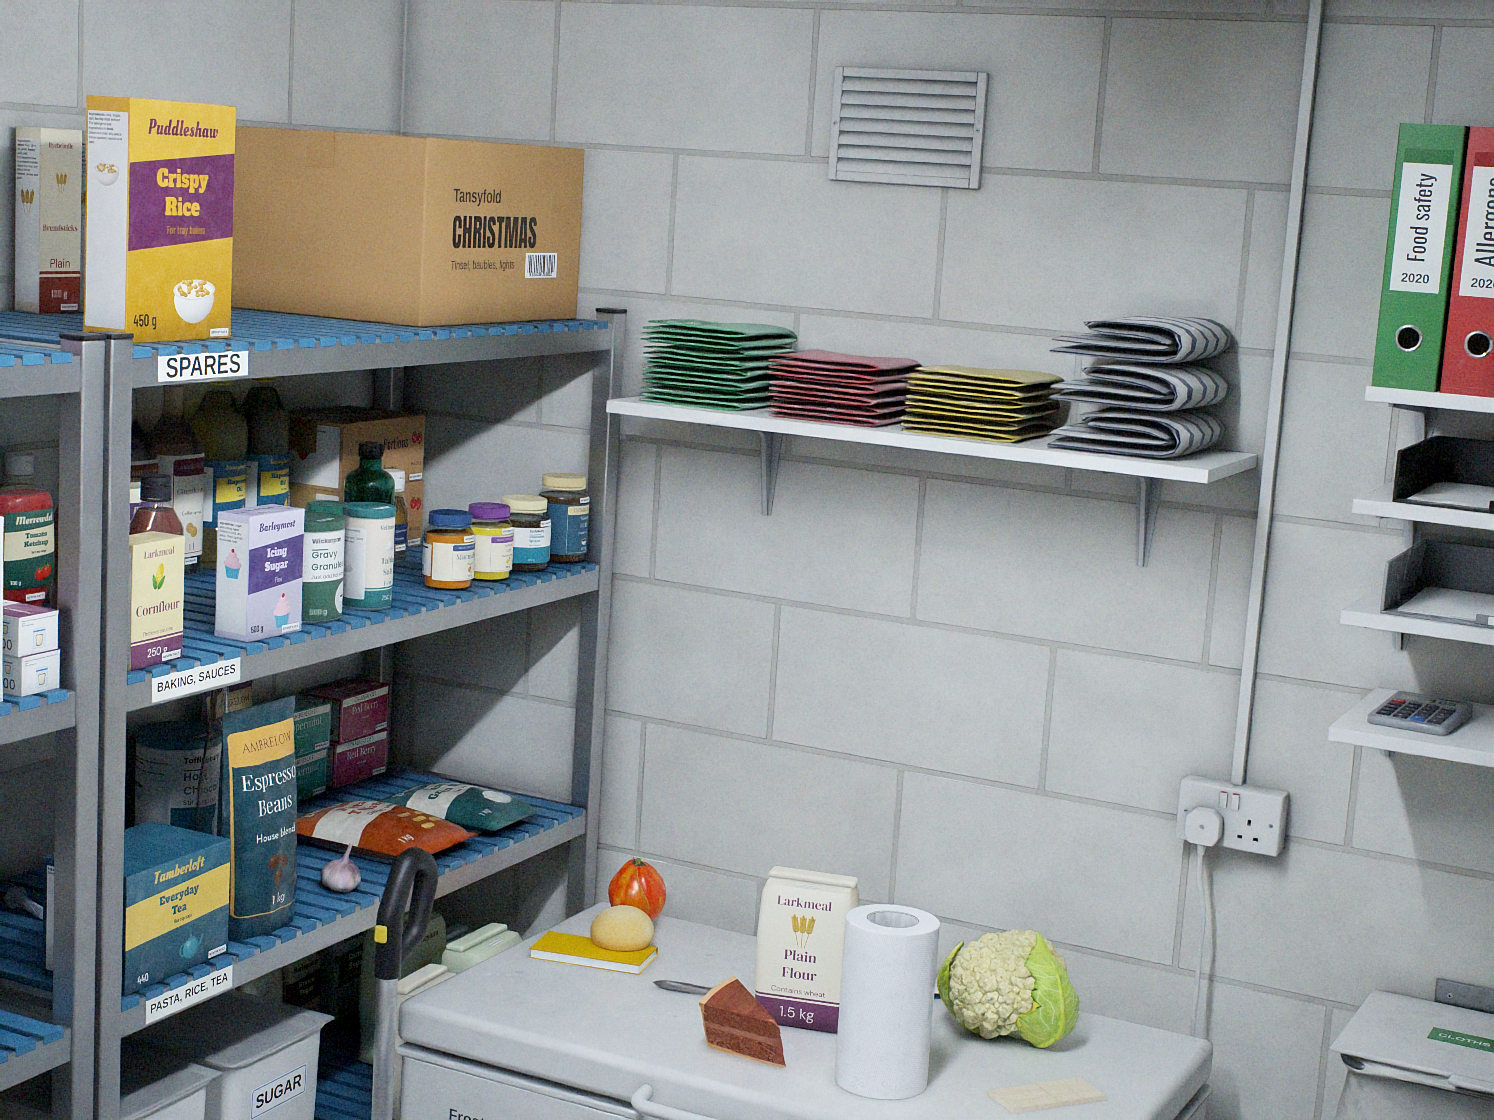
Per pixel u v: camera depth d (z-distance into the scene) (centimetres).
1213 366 316.3
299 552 291.7
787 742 353.9
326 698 364.9
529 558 344.4
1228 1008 326.7
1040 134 323.5
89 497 253.8
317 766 361.1
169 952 279.2
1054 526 329.7
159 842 284.0
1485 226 270.1
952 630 339.0
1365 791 313.9
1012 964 306.5
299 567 292.1
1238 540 317.7
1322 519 312.0
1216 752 322.8
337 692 367.9
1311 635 314.7
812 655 350.1
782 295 345.0
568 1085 303.7
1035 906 338.3
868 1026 287.9
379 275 316.9
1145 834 329.2
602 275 358.8
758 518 351.5
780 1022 311.5
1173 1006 330.4
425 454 378.3
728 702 357.8
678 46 347.8
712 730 359.8
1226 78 310.6
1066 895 335.9
